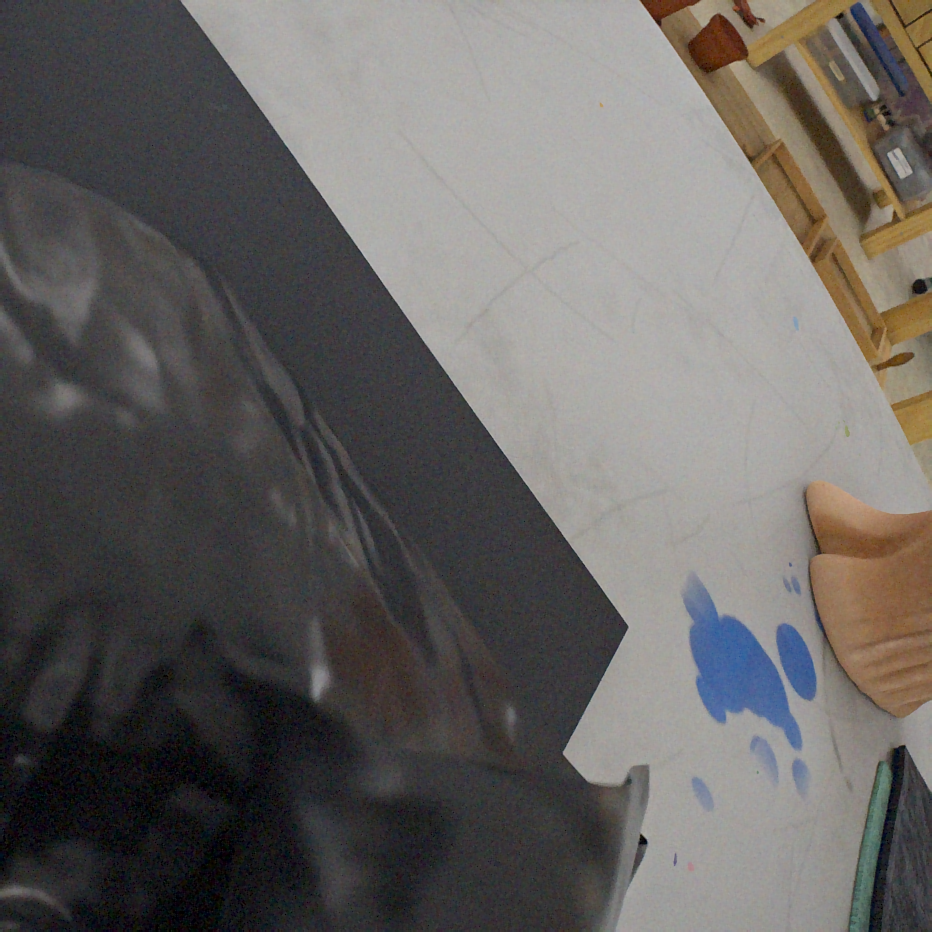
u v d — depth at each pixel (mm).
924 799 255
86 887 100
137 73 152
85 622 92
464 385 184
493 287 202
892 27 1170
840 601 244
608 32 295
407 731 119
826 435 297
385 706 116
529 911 65
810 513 265
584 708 170
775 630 231
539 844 67
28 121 134
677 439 231
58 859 99
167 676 97
